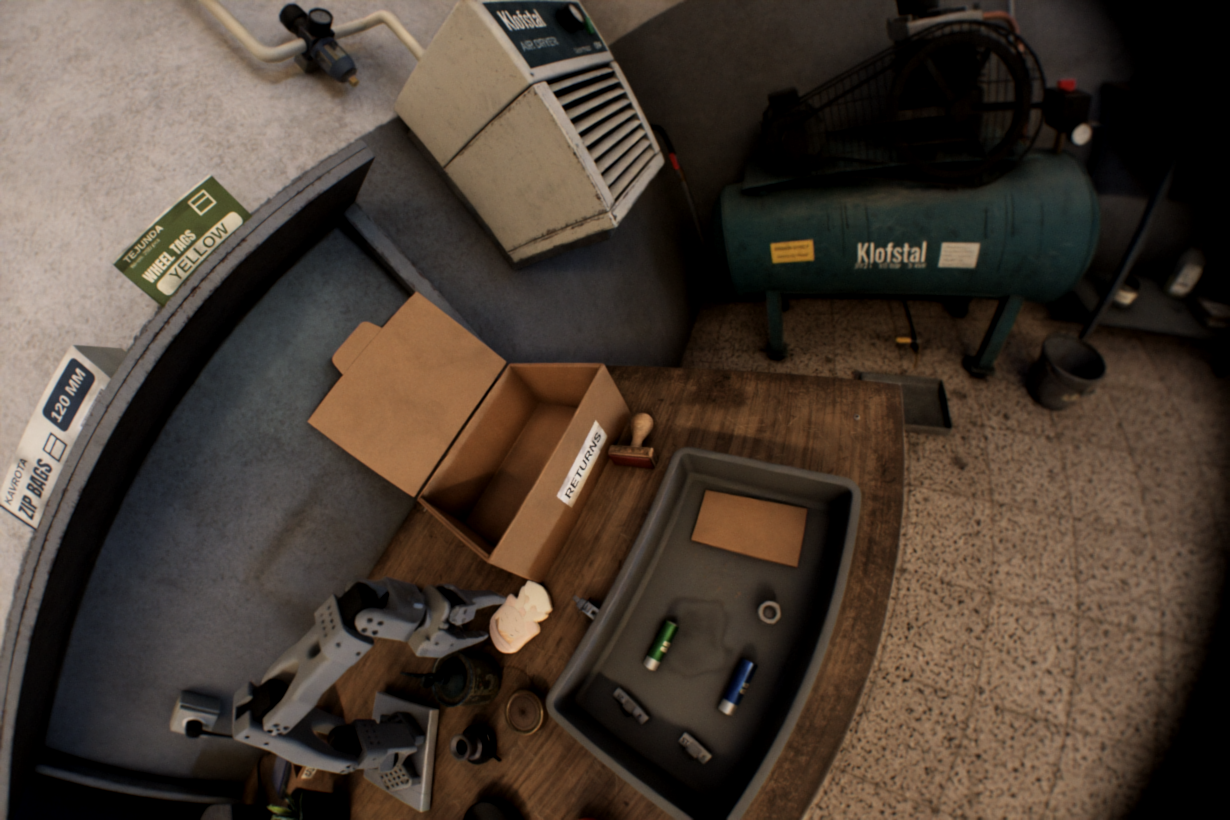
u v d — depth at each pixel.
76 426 0.169
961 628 0.291
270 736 0.146
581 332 0.952
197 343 0.300
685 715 0.186
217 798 0.292
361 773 0.291
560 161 0.422
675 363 1.486
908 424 0.628
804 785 0.098
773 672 0.167
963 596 0.324
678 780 0.149
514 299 0.764
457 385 0.497
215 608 0.393
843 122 0.563
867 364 0.853
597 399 0.381
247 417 0.427
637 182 0.516
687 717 0.184
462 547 0.485
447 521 0.379
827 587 0.166
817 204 0.627
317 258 0.461
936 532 0.458
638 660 0.242
